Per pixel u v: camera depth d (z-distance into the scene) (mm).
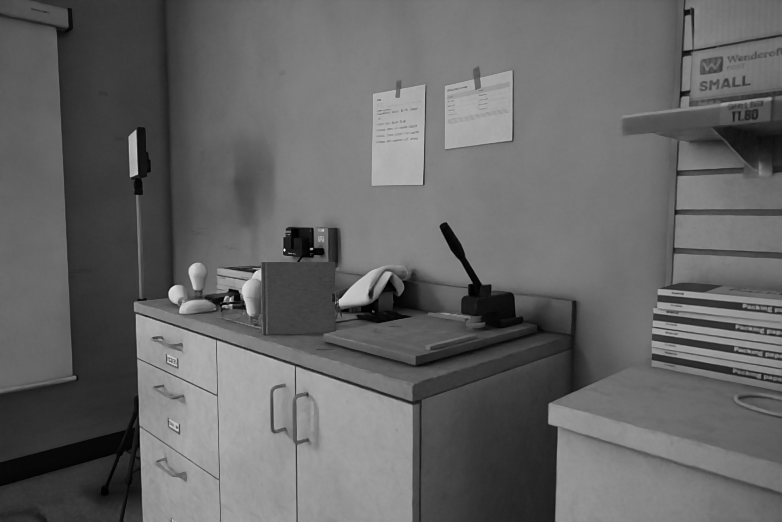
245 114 2279
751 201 1039
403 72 1657
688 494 740
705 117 812
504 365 1124
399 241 1708
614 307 1251
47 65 2340
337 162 1891
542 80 1343
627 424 766
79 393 2575
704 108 812
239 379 1350
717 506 716
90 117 2537
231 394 1381
